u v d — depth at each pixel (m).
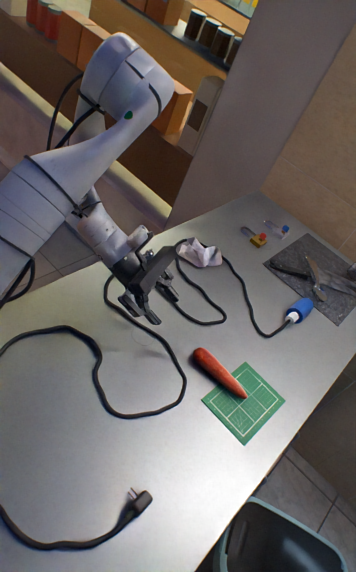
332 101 1.439
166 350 1.002
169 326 1.055
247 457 0.880
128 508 0.733
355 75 1.365
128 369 0.934
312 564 1.244
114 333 0.988
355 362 1.763
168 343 1.008
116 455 0.798
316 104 1.477
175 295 0.939
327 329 1.236
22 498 0.702
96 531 0.703
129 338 0.992
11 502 0.694
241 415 0.941
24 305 0.963
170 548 0.721
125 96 0.539
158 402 0.902
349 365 1.787
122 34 0.537
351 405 1.858
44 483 0.728
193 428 0.886
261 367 1.058
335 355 1.172
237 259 1.329
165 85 0.547
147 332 1.021
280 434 0.943
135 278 0.823
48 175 0.518
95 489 0.747
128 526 0.723
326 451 2.054
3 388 0.818
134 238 0.833
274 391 1.016
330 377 1.109
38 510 0.698
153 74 0.538
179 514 0.762
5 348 0.867
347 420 1.902
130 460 0.800
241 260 1.332
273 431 0.942
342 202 1.547
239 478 0.843
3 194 0.517
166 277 0.946
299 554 1.252
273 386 1.029
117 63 0.527
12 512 0.685
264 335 1.124
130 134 0.552
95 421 0.830
